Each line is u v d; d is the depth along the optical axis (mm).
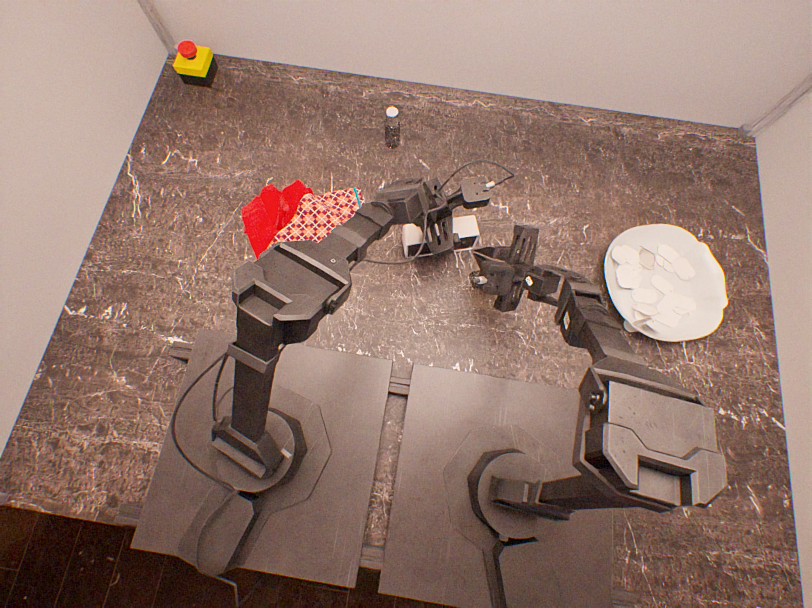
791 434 775
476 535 688
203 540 640
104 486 742
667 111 976
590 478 350
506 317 845
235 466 645
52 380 794
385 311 844
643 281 866
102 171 880
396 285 861
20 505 731
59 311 828
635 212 919
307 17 893
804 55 801
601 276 874
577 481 413
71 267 840
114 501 736
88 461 754
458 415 752
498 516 631
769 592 711
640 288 852
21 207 718
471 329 836
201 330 790
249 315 409
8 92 667
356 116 982
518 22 829
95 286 850
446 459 730
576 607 669
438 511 706
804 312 787
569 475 726
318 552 685
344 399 757
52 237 787
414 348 823
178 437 734
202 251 876
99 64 830
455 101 999
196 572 1346
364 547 695
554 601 624
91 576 1338
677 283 866
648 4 758
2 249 697
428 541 693
